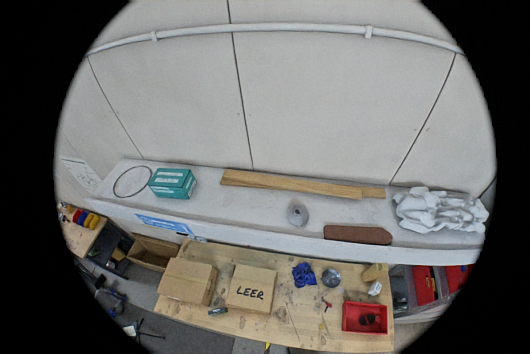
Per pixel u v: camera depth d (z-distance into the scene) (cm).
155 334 180.1
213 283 142.9
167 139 85.9
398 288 163.8
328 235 67.8
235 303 121.4
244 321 129.1
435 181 77.0
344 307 128.7
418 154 68.9
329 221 72.8
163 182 76.9
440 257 61.2
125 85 67.5
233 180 86.0
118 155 102.2
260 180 83.1
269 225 72.5
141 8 46.6
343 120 64.7
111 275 223.6
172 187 75.8
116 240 208.4
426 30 40.7
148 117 77.9
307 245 68.0
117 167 96.9
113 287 213.0
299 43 49.9
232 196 82.2
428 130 60.6
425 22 39.3
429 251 60.2
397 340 169.7
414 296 123.3
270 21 46.9
